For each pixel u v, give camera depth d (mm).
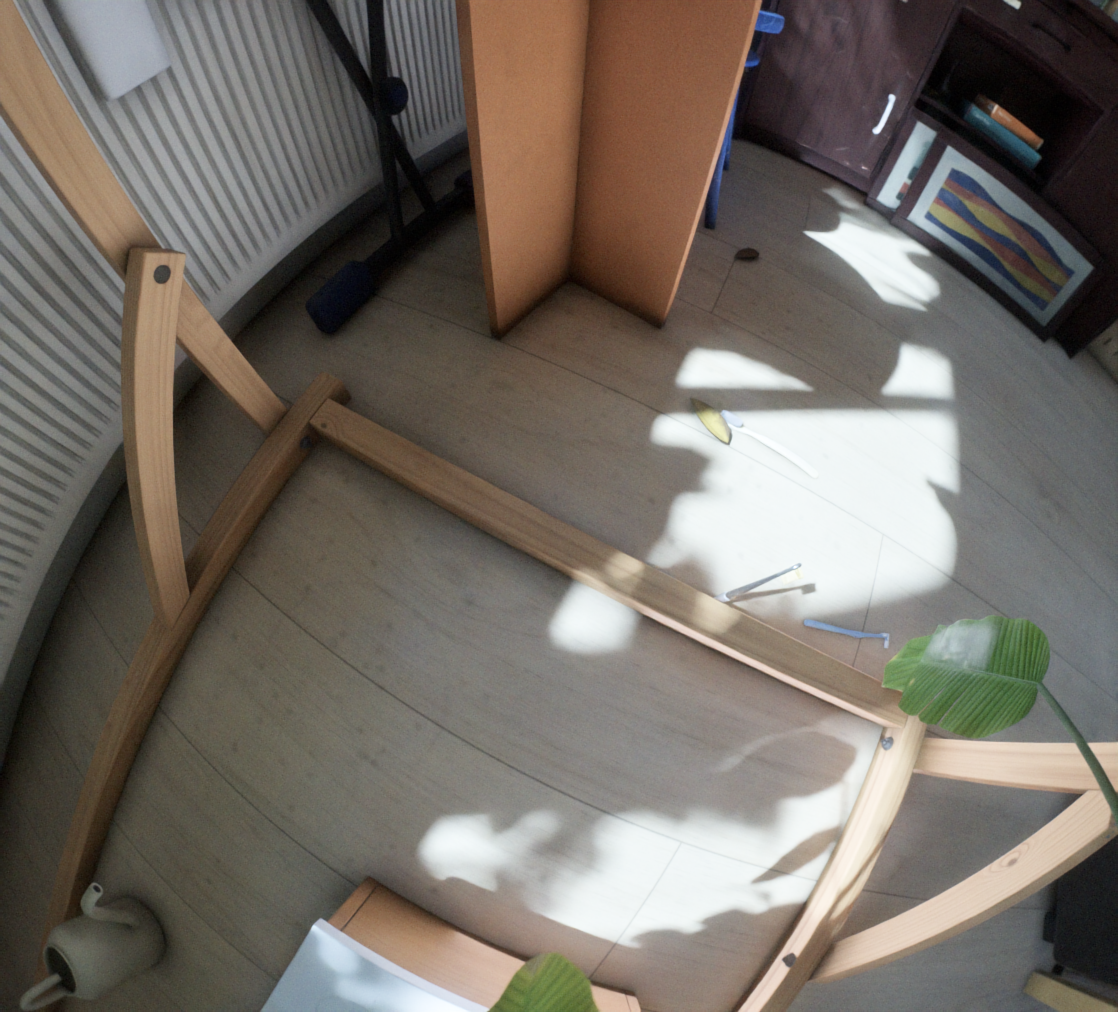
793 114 847
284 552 501
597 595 493
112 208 192
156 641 401
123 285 331
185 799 361
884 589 494
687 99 328
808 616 482
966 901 173
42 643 409
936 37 412
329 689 440
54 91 90
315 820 375
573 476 549
